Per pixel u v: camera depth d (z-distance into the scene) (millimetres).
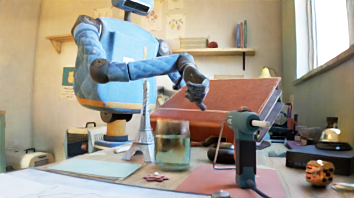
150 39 1416
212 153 562
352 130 685
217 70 2278
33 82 2736
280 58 2159
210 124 784
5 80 2337
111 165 487
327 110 932
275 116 873
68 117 2609
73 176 369
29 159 2082
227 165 538
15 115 2483
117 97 1175
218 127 768
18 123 2525
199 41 2137
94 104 1157
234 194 338
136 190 325
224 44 2271
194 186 373
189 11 2352
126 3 1227
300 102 1427
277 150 759
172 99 1023
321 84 1019
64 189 301
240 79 996
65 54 2645
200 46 2141
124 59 1207
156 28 2418
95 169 447
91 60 912
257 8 2214
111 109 1158
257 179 416
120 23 1226
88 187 323
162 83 2387
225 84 996
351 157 428
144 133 577
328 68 887
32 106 2731
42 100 2698
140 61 911
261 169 490
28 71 2651
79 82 1207
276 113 889
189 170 489
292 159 509
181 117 862
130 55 1239
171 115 897
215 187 370
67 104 2617
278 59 2162
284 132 959
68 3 2667
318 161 383
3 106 2321
